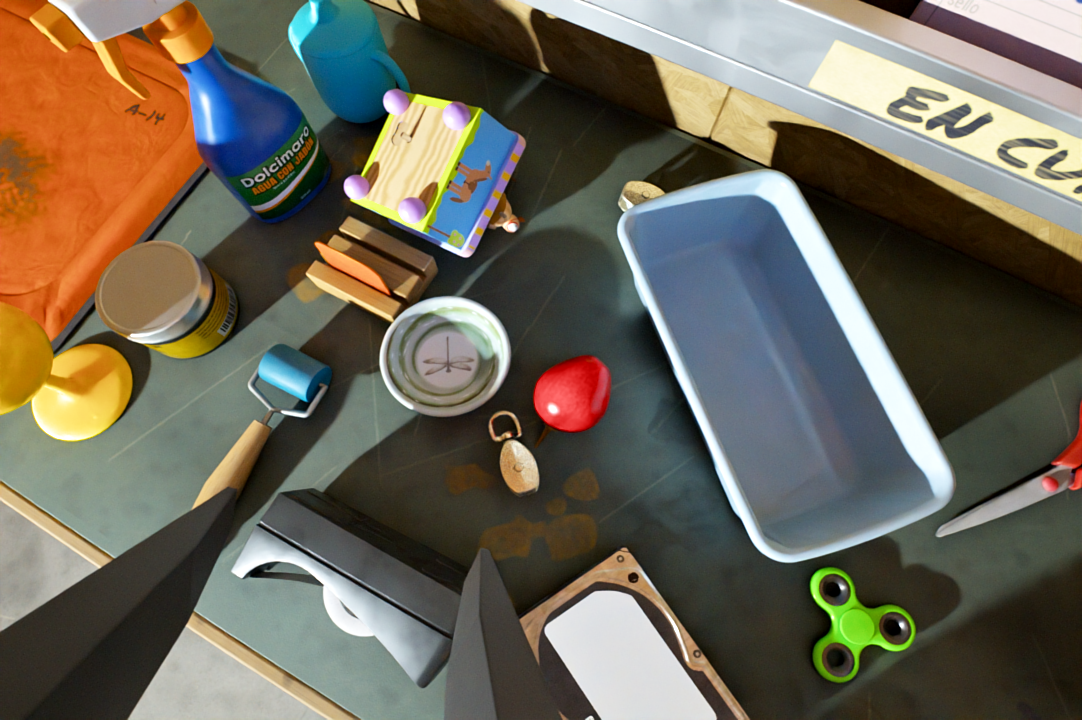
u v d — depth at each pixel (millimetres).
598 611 383
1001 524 423
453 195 406
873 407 403
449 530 424
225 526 95
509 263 485
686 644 377
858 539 349
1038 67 181
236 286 480
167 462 439
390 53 549
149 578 74
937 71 178
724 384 452
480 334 456
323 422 447
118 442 443
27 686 57
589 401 401
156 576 74
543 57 526
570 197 502
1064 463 424
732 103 469
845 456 436
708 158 513
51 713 59
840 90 200
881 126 205
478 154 406
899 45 177
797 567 415
